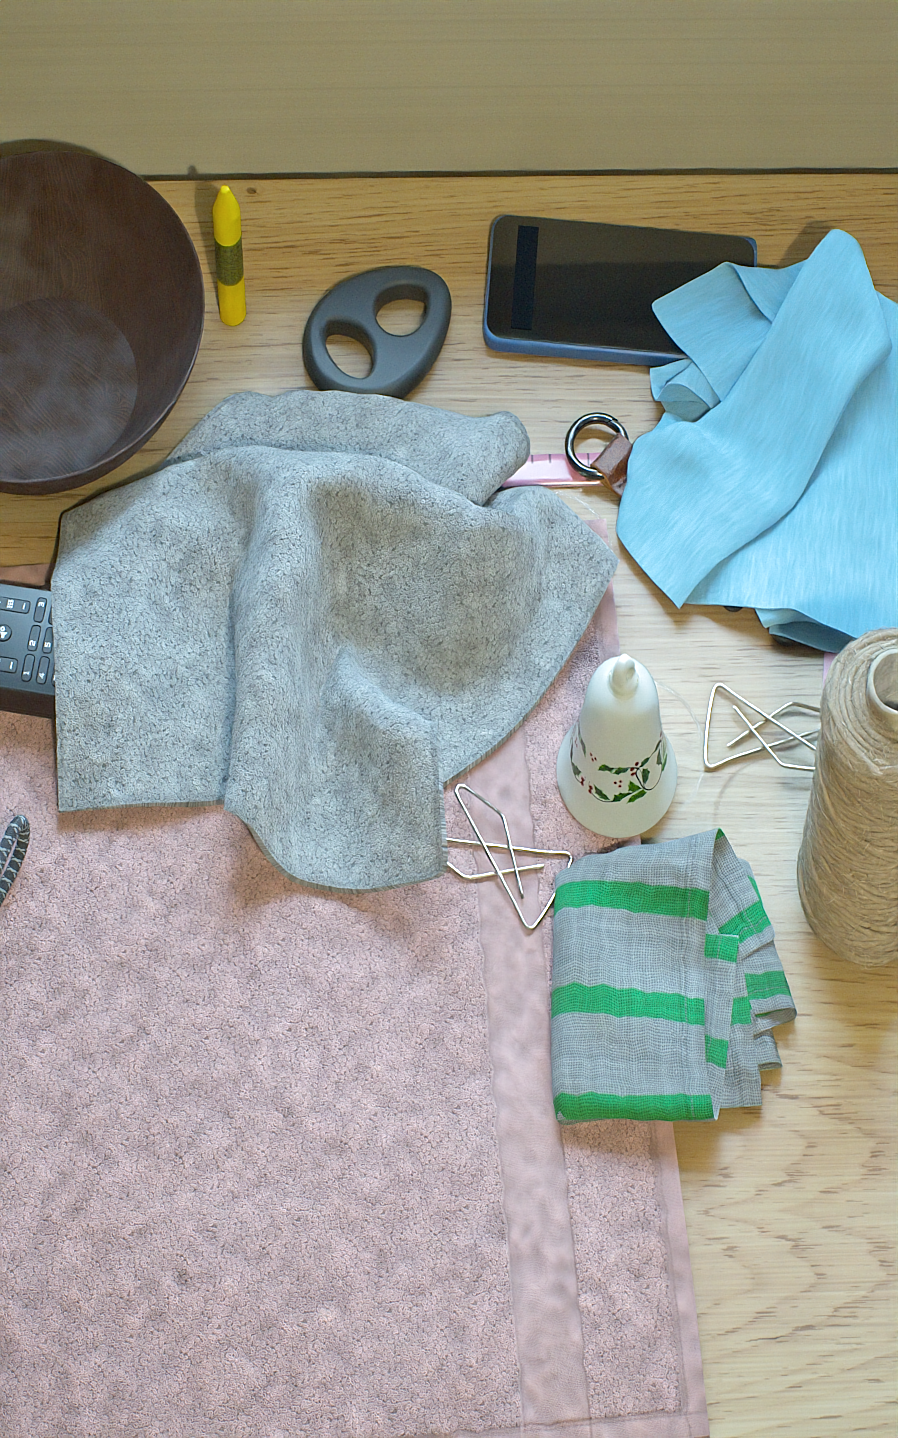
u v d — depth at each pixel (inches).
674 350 62.61
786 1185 54.34
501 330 62.81
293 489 57.87
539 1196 54.01
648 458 60.93
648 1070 54.49
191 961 56.14
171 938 56.36
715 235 64.05
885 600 59.72
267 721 56.46
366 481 58.38
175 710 58.08
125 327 63.05
